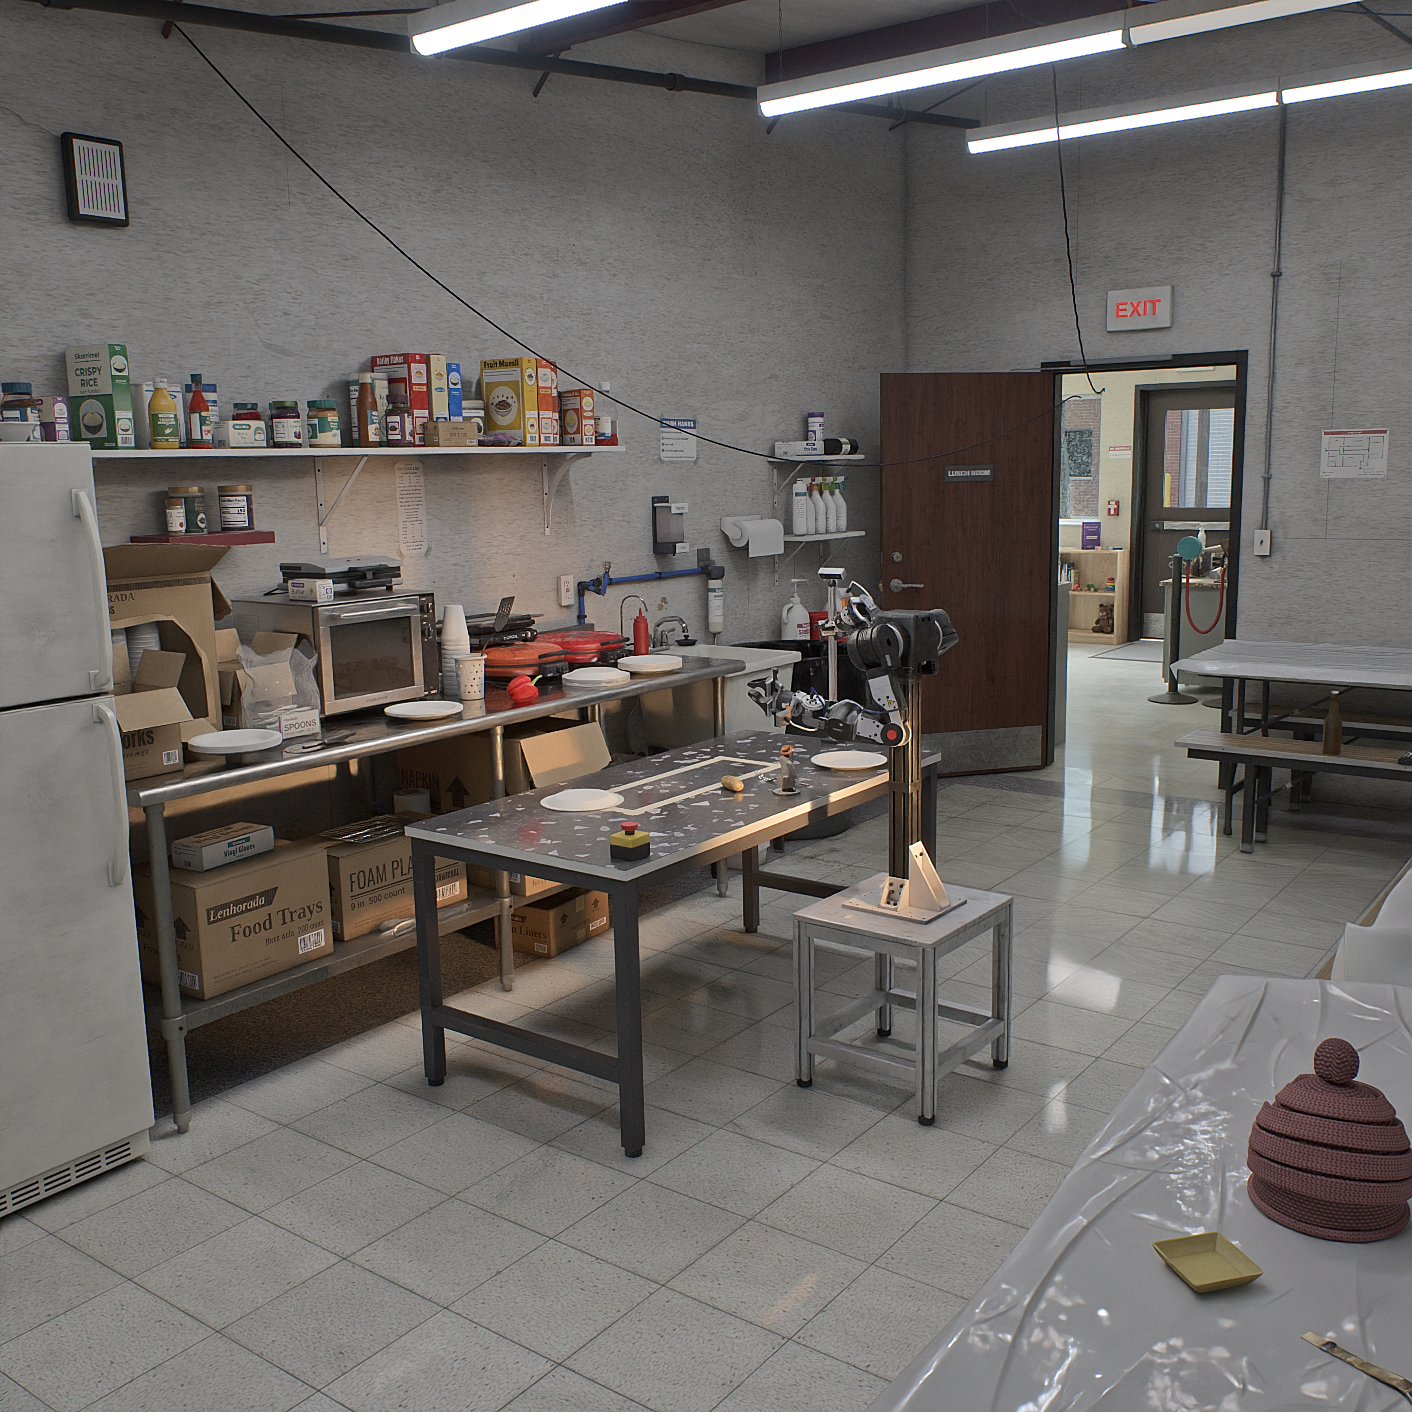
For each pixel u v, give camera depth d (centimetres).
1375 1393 134.2
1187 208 655.5
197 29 408.8
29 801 304.4
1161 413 1191.4
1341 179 615.1
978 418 693.7
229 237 423.0
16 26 367.8
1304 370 635.8
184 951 360.7
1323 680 565.3
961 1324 143.1
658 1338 265.9
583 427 512.7
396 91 468.1
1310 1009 225.4
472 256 501.2
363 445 438.3
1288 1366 138.5
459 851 355.0
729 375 629.3
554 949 471.6
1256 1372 137.7
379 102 462.9
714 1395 249.4
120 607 358.7
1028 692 725.4
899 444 685.0
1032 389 698.8
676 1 474.5
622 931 325.4
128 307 399.3
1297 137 623.1
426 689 439.9
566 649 484.0
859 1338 264.6
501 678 488.4
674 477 604.2
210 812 435.0
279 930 376.6
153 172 401.8
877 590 751.2
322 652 403.3
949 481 694.6
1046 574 717.2
